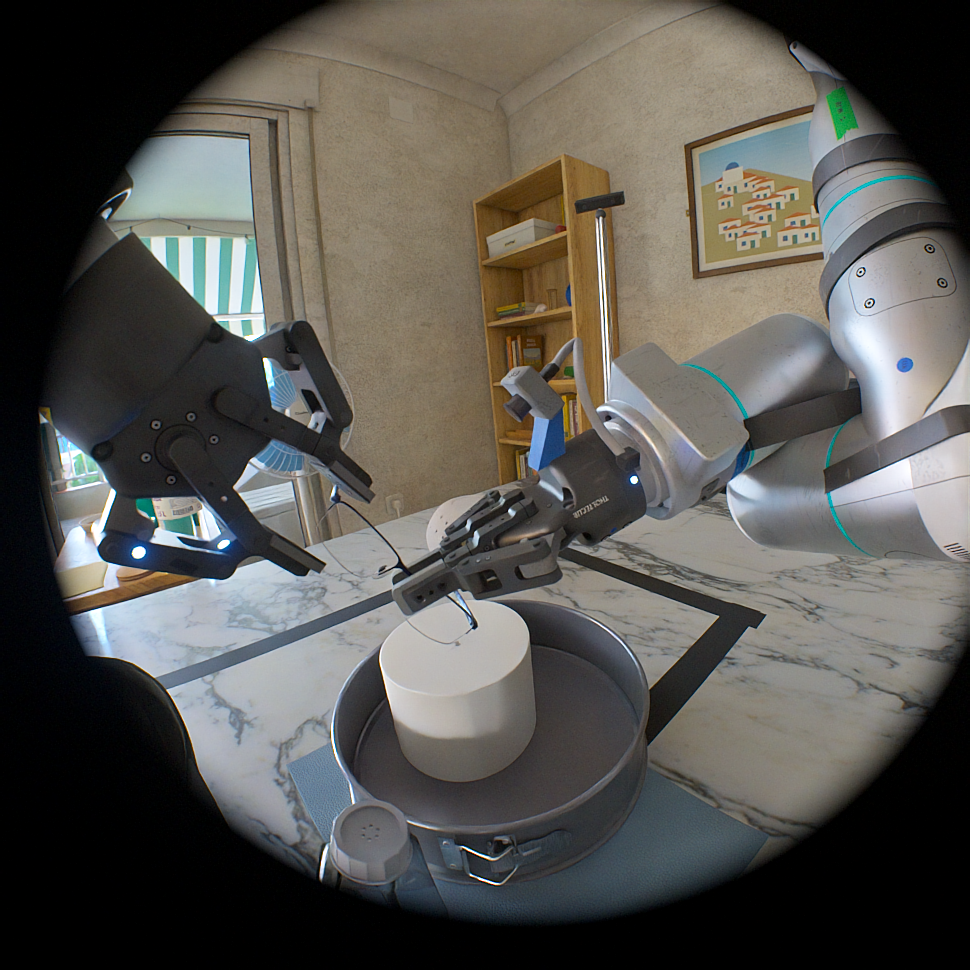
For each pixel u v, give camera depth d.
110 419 0.123
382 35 1.464
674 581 0.626
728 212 1.457
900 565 0.579
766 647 0.459
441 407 2.022
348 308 1.679
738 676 0.421
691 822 0.272
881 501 0.215
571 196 1.627
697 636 0.496
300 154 1.475
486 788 0.318
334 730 0.308
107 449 0.138
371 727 0.385
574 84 1.792
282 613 0.612
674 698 0.404
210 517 1.101
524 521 0.272
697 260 1.571
